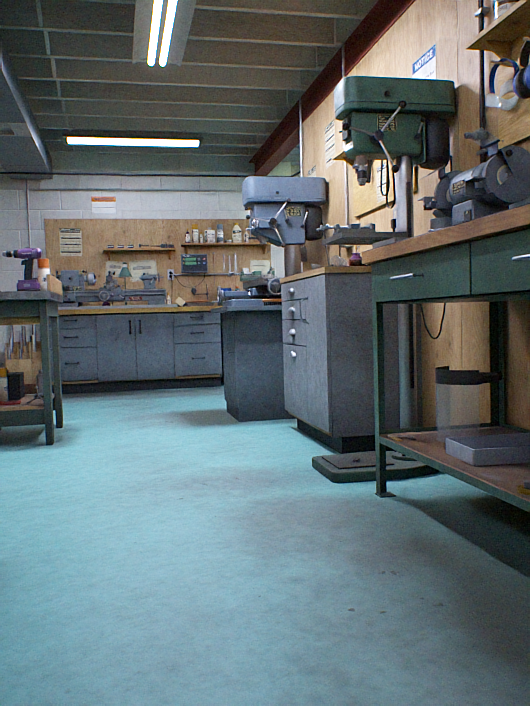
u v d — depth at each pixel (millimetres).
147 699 1194
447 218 2282
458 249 1817
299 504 2408
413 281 2102
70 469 3098
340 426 3213
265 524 2186
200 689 1222
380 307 2482
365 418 3237
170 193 7104
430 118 2833
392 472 2718
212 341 6636
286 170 7350
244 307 4228
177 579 1744
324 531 2098
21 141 5412
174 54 4161
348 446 3247
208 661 1321
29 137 5303
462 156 2828
